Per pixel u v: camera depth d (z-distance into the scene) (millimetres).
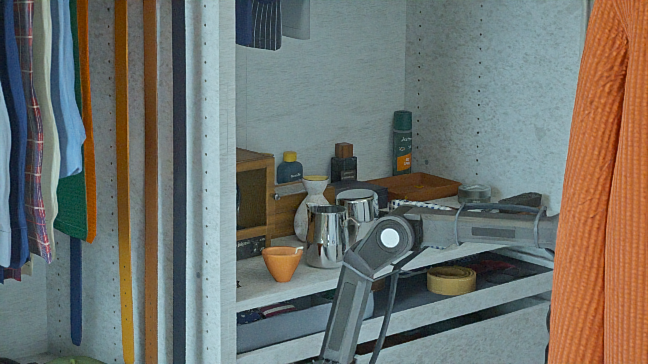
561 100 3523
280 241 3306
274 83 3605
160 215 2959
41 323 3299
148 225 2896
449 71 3760
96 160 3090
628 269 1316
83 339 3213
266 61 3579
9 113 2584
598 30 1327
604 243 1354
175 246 2844
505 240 2226
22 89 2553
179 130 2792
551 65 3530
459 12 3711
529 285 3428
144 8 2819
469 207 2280
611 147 1333
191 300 2924
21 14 2580
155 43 2810
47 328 3310
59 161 2625
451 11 3729
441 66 3777
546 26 3525
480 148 3721
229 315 2880
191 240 2899
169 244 2951
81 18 2723
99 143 3075
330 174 3764
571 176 1359
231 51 2783
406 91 3875
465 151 3758
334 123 3746
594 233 1351
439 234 2260
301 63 3648
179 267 2842
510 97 3631
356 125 3793
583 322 1370
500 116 3662
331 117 3736
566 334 1382
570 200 1361
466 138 3750
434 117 3817
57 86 2647
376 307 3280
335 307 2342
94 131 3082
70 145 2633
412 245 2278
